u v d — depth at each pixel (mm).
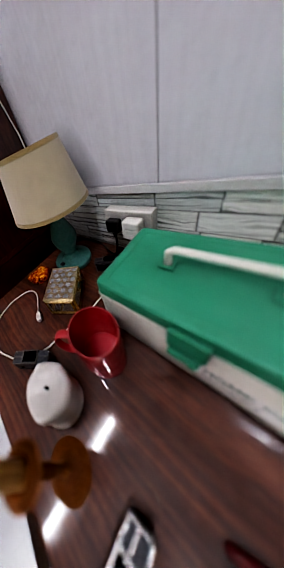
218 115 210
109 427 231
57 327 380
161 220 356
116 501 186
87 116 329
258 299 171
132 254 287
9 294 538
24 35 316
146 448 205
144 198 352
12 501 127
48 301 379
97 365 234
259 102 184
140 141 291
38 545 272
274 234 242
